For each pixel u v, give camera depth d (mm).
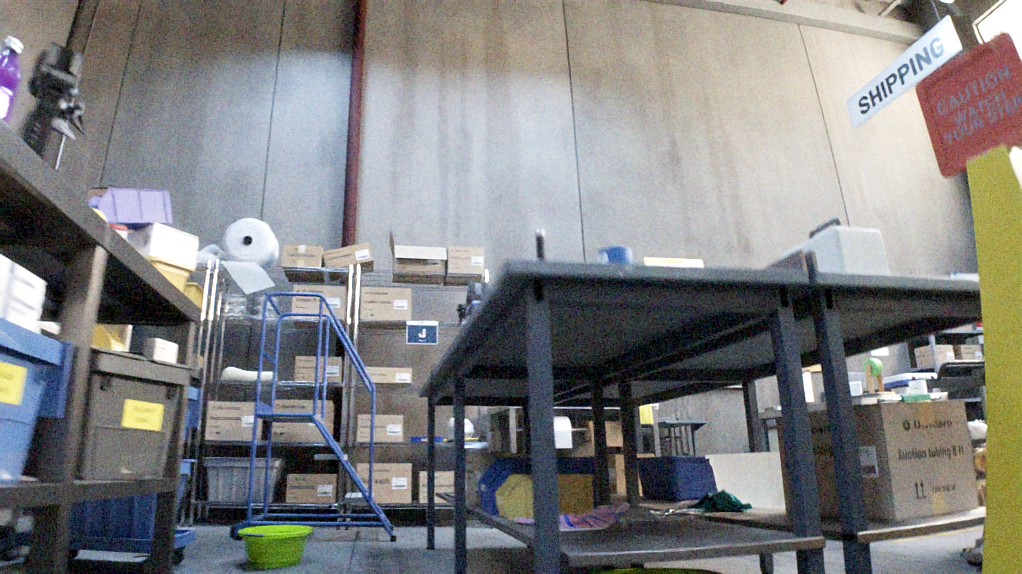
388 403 4980
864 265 1430
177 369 1885
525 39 6233
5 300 1187
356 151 5488
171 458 2122
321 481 4217
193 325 2288
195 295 4477
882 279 1274
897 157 6405
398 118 5783
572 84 6131
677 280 1223
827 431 1496
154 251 2143
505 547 3237
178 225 5224
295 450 4789
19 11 4740
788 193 6056
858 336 1804
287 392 4915
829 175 6195
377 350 5100
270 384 4294
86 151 5329
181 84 5634
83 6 5758
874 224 6086
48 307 2174
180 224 5229
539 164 5809
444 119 5837
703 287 1248
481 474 2298
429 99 5884
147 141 5424
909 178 6340
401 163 5645
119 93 5549
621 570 1680
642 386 2957
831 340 1247
